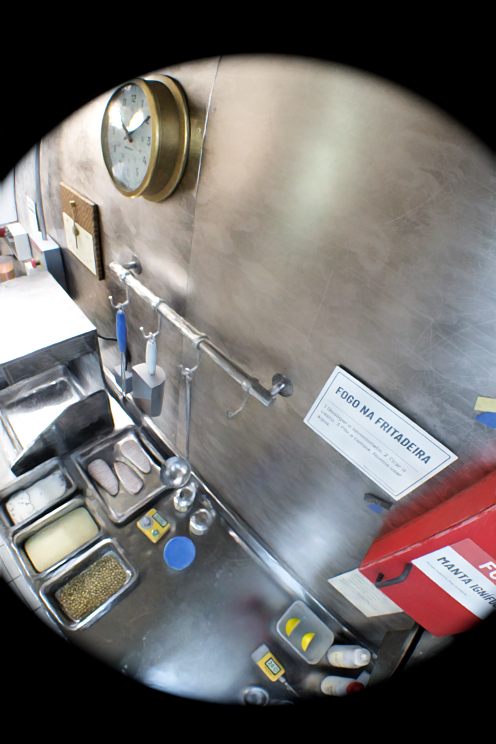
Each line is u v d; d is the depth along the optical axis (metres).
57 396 1.163
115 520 0.885
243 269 0.481
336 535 0.631
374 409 0.421
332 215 0.347
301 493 0.651
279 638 0.797
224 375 0.654
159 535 0.896
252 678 0.700
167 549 0.833
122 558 0.813
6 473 0.905
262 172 0.380
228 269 0.504
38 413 1.086
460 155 0.233
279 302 0.461
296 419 0.553
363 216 0.323
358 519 0.558
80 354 0.818
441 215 0.271
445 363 0.332
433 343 0.333
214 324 0.598
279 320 0.476
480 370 0.308
